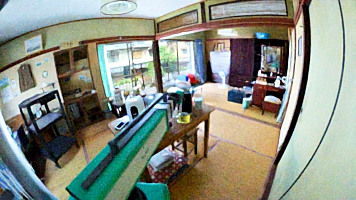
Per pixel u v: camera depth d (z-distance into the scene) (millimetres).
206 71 5527
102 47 2459
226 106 2891
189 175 1258
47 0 653
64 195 797
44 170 1005
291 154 736
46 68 1589
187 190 1079
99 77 2597
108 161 230
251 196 896
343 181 73
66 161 1305
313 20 444
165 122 475
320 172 197
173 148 1489
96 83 2575
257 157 1356
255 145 1570
